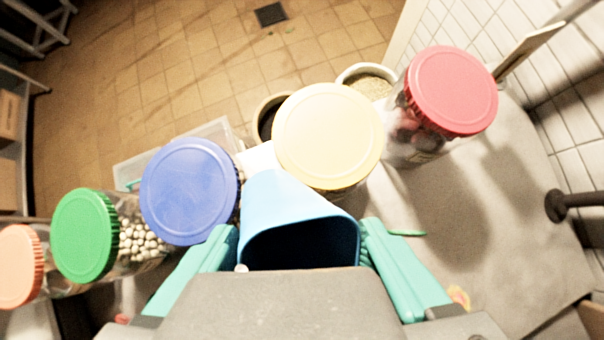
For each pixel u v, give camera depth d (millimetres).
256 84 1369
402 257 87
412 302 65
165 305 67
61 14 1729
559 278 322
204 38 1468
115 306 368
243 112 1339
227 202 218
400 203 373
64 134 1420
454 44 522
